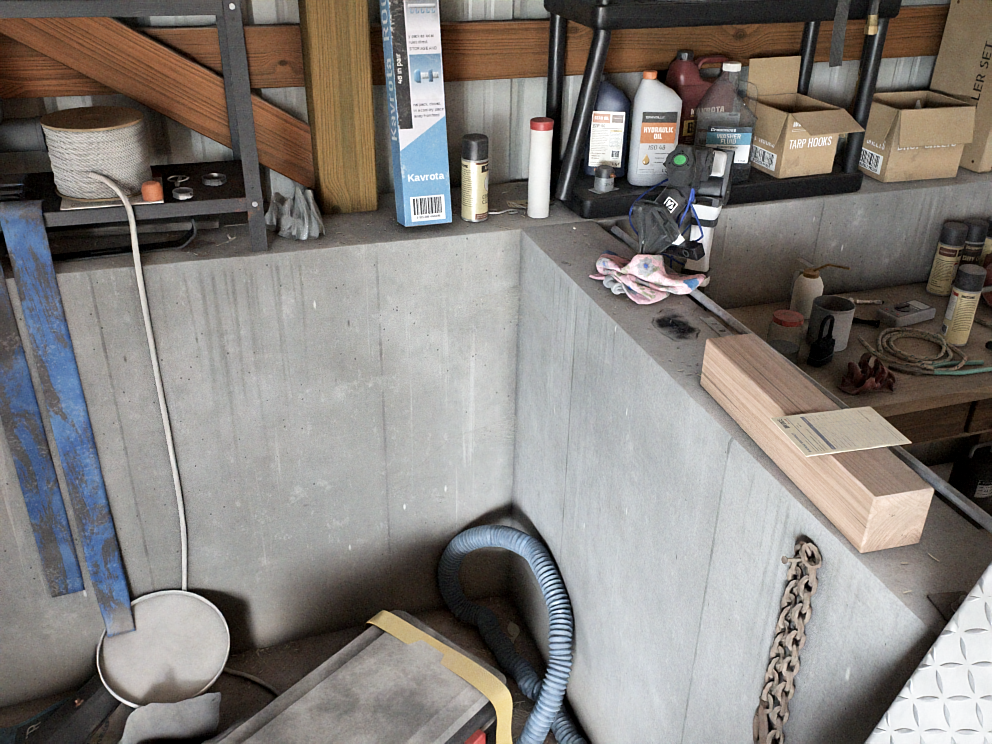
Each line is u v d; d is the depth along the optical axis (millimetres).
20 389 2043
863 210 2577
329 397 2305
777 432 1377
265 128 2272
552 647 2222
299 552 2493
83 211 1937
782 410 1360
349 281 2179
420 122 2145
